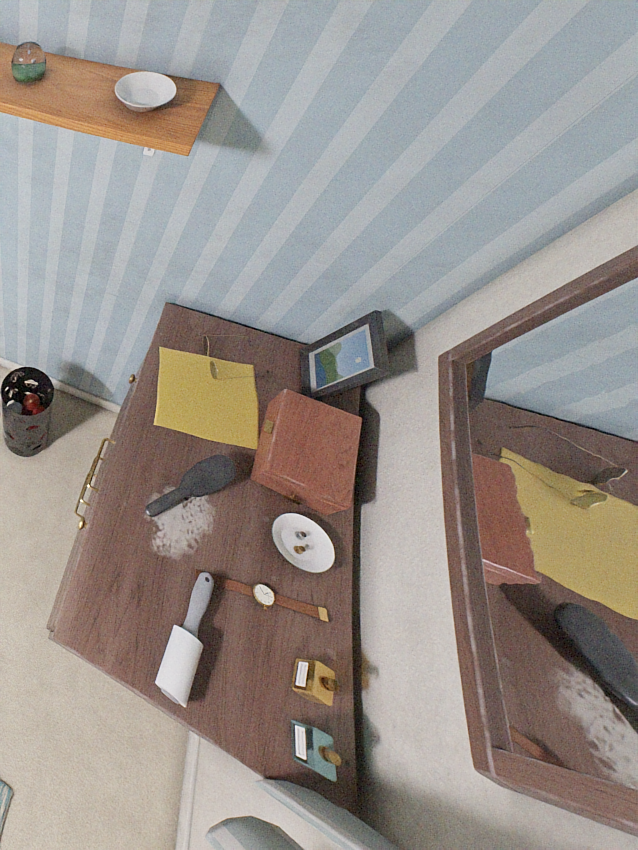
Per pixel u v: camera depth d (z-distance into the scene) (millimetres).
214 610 962
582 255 838
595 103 754
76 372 2012
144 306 1473
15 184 1310
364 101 838
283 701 892
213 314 1370
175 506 1066
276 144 941
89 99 891
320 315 1216
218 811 1281
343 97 845
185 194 1103
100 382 1986
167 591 979
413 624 856
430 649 813
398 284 1069
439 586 832
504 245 934
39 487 1949
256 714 883
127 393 1824
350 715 885
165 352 1286
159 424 1172
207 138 984
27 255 1531
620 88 736
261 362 1263
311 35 800
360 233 1012
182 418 1179
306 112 881
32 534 1852
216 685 902
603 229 828
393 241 1000
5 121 1165
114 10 884
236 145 972
